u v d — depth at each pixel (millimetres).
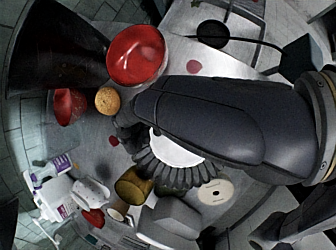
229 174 249
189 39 230
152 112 51
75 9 189
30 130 210
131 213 330
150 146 276
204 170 232
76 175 367
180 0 576
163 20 570
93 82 233
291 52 150
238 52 577
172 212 222
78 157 343
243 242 715
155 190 292
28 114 192
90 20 266
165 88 63
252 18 486
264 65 920
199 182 215
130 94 271
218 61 225
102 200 248
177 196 282
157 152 274
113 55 212
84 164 340
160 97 51
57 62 113
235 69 221
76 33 122
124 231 356
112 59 212
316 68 84
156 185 289
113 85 277
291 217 56
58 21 76
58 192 263
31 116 208
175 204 247
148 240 143
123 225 359
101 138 305
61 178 332
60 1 108
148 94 55
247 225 935
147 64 232
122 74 234
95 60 191
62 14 77
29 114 197
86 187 242
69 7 161
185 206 258
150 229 177
